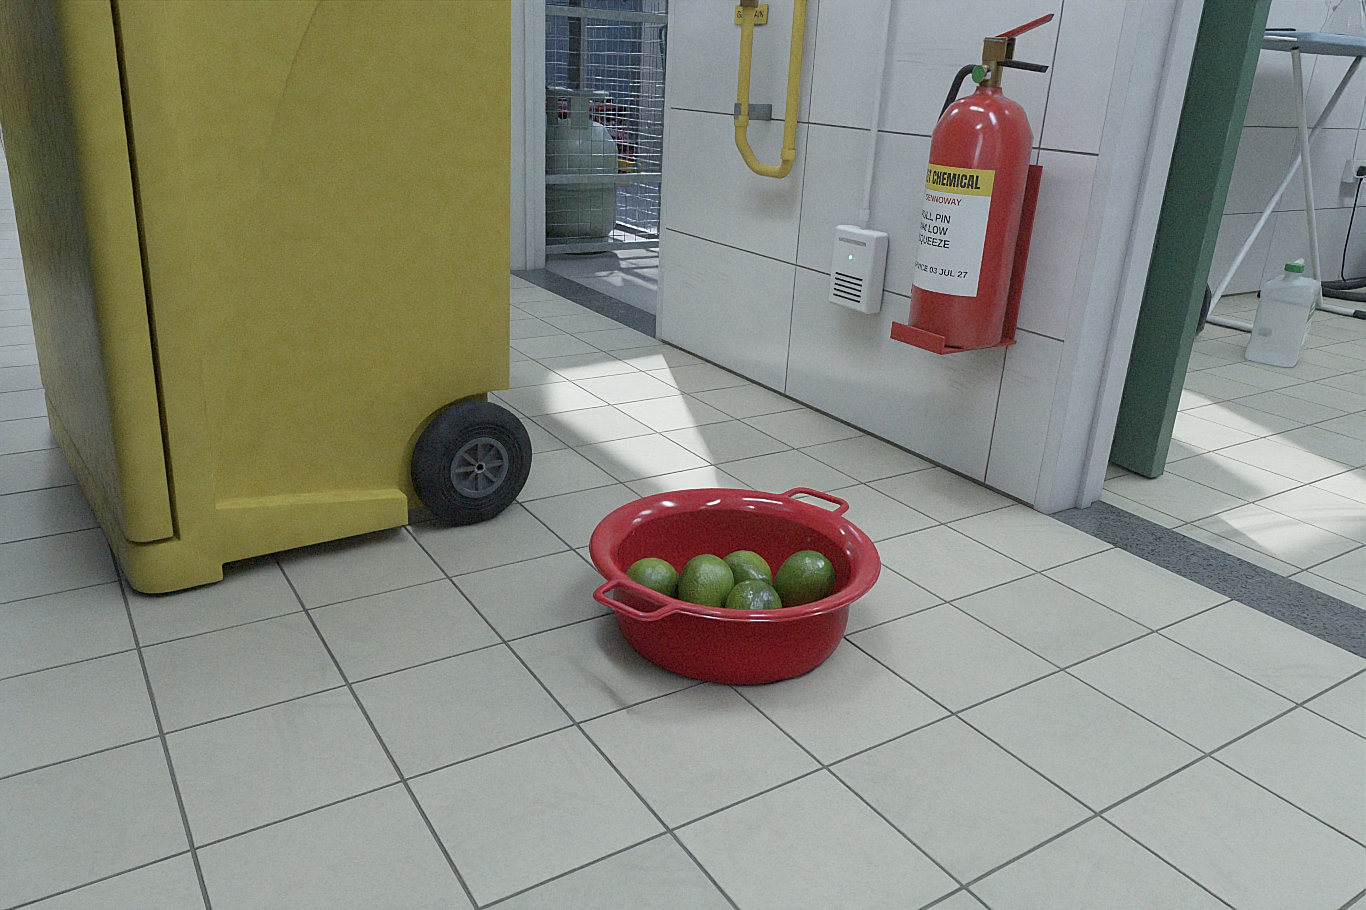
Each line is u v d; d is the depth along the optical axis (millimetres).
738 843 993
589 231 3937
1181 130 1810
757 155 2313
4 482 1706
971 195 1616
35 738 1090
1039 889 955
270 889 911
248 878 921
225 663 1239
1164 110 1586
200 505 1362
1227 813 1069
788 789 1071
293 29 1266
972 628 1406
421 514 1667
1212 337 3163
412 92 1397
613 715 1178
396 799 1028
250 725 1129
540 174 3562
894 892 943
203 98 1230
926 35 1850
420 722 1149
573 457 1941
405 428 1547
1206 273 1839
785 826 1019
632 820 1016
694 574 1342
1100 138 1591
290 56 1274
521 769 1081
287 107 1307
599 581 1482
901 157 1947
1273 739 1197
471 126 1463
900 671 1295
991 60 1605
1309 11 3517
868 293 2019
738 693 1236
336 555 1518
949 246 1655
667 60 2556
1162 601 1507
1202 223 1801
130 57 1158
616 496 1776
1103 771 1125
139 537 1330
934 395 1970
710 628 1207
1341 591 1566
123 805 1002
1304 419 2399
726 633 1206
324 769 1066
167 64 1183
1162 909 939
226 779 1044
